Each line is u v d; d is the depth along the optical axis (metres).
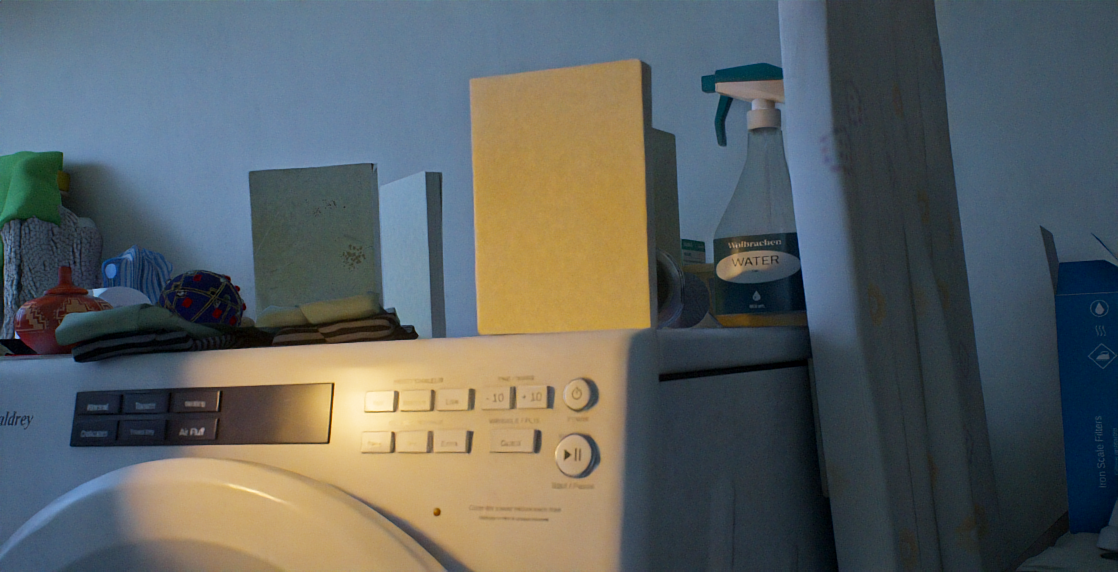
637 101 0.987
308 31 2.052
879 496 1.062
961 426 1.259
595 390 0.859
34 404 1.115
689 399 0.917
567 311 1.006
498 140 1.033
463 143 1.909
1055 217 1.514
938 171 1.381
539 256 1.016
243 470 0.922
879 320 1.130
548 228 1.014
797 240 1.235
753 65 1.266
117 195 2.248
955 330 1.403
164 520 0.942
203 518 0.924
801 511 1.117
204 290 1.558
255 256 1.480
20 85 2.367
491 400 0.891
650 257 0.985
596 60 1.805
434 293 1.533
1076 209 1.504
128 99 2.239
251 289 2.101
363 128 1.998
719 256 1.264
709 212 1.720
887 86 1.264
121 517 0.963
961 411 1.261
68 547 0.988
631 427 0.848
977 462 1.381
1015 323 1.533
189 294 1.553
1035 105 1.527
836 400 1.088
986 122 1.553
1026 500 1.524
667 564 0.864
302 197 1.470
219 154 2.138
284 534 0.889
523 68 1.862
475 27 1.902
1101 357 1.215
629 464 0.842
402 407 0.924
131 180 2.233
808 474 1.141
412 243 1.576
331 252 1.460
